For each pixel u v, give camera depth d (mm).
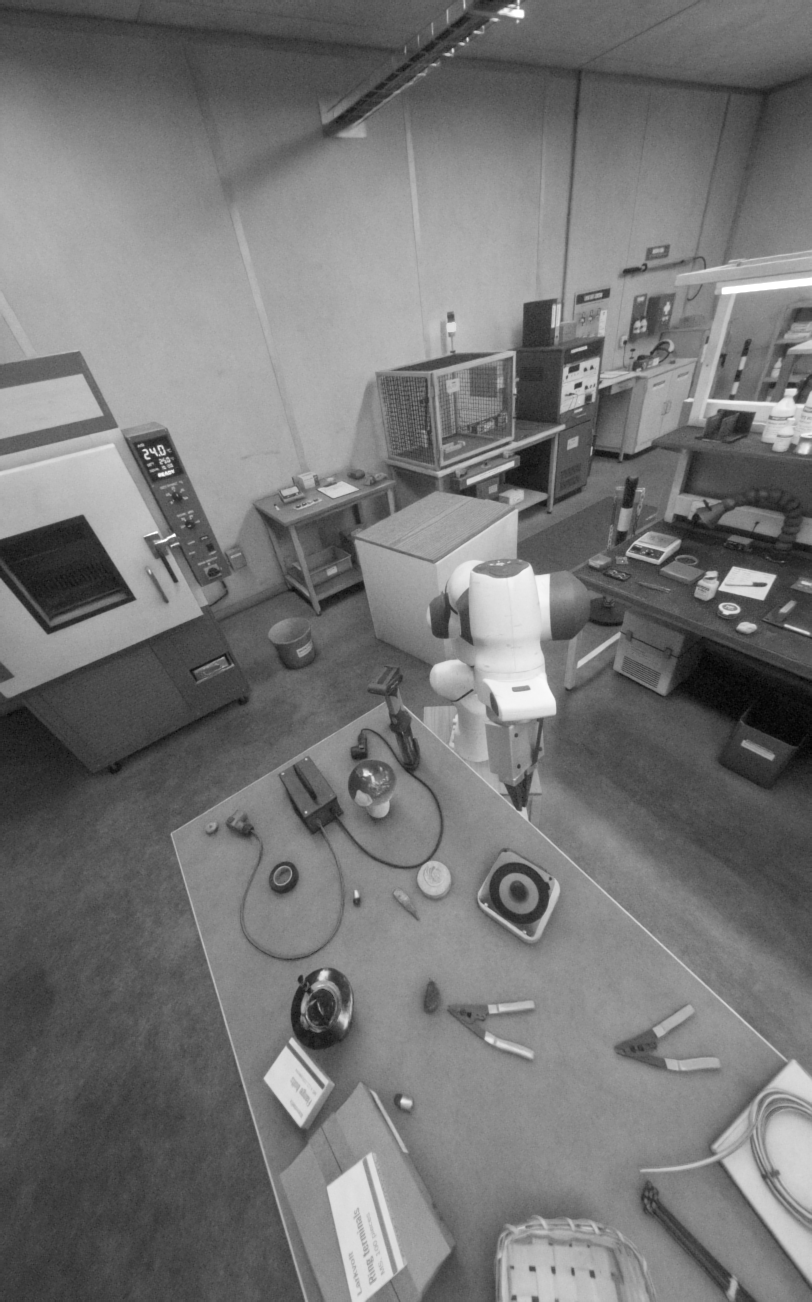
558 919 895
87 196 2133
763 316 5150
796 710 1828
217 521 3162
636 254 4352
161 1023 1480
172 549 2012
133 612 1947
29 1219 1180
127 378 2521
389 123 2705
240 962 912
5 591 1650
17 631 1728
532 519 4178
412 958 876
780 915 1481
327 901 983
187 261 2448
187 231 2394
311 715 2526
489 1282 580
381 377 3394
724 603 1599
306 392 3123
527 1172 647
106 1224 1155
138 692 2225
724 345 5106
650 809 1826
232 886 1039
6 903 1887
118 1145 1267
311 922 954
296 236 2686
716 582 1633
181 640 2229
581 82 3253
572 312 4207
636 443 4881
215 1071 1365
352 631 3130
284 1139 706
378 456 3684
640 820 1796
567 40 2779
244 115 2323
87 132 2047
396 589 2539
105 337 2392
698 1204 605
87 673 2041
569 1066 727
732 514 1944
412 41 2500
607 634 2729
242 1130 1256
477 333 3711
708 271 1389
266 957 913
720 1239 581
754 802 1790
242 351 2789
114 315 2374
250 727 2517
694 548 1975
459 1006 803
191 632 2241
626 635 2248
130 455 1764
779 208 4670
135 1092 1352
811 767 1874
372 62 2530
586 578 1903
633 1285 532
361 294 3047
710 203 4637
